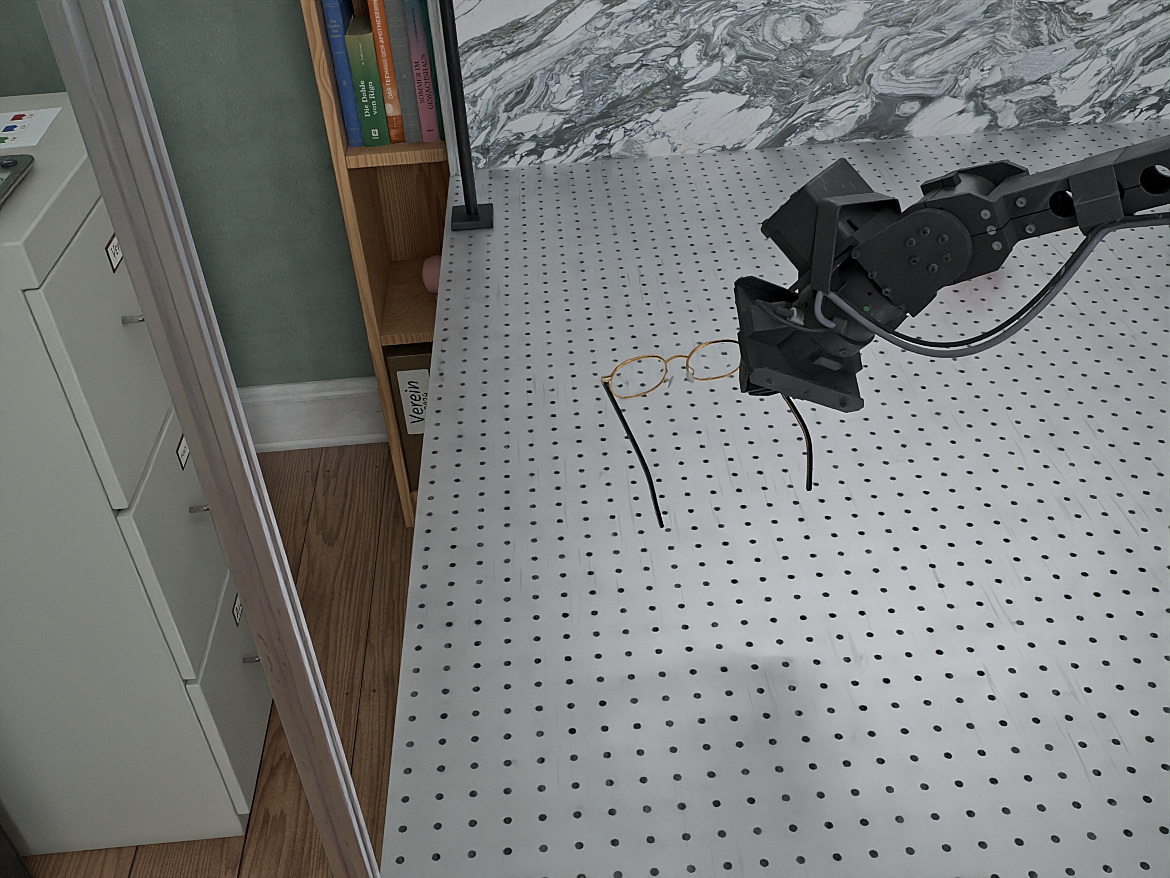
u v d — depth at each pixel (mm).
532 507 1080
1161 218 632
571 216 1589
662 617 948
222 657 1645
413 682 905
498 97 1675
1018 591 950
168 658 1492
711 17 1621
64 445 1271
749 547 1012
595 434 1164
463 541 1040
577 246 1512
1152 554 977
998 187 715
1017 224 697
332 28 1740
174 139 2126
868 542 1009
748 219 1550
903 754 823
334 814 602
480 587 989
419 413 2158
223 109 2098
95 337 1282
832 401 856
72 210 1248
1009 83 1707
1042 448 1105
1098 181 650
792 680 885
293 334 2403
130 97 359
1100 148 1680
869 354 1259
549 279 1441
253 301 2348
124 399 1353
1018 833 766
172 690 1531
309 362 2449
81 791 1649
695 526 1040
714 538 1025
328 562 2246
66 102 1454
